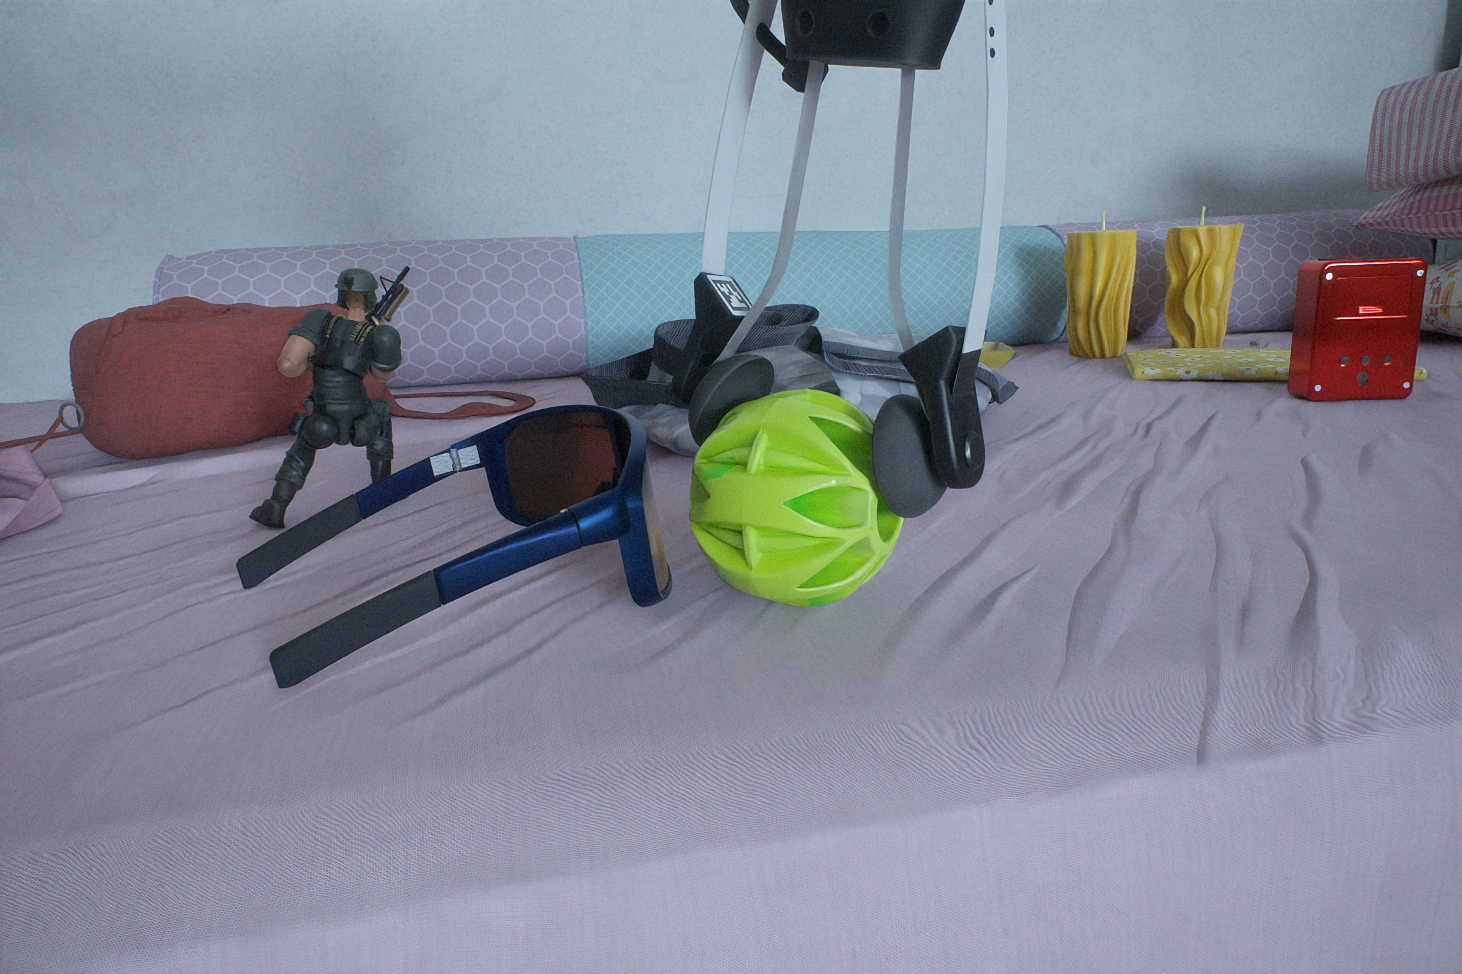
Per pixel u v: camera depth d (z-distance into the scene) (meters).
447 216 1.096
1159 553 0.382
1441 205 0.968
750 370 0.358
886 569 0.369
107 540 0.461
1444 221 0.969
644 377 0.689
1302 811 0.255
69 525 0.499
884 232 1.088
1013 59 1.208
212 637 0.336
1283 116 1.312
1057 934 0.244
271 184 1.048
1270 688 0.275
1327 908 0.264
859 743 0.251
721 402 0.364
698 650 0.306
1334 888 0.263
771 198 1.176
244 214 1.049
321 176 1.058
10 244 1.005
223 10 1.003
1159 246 1.111
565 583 0.376
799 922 0.225
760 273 1.012
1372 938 0.271
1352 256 1.143
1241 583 0.346
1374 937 0.271
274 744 0.257
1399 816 0.263
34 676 0.310
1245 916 0.258
